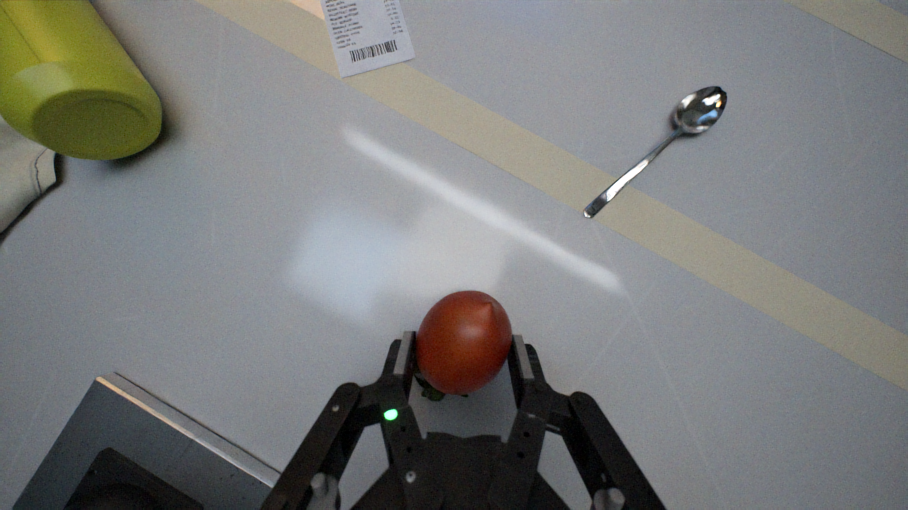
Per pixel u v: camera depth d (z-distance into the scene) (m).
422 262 0.232
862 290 0.232
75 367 0.226
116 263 0.232
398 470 0.110
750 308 0.230
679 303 0.230
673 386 0.226
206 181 0.237
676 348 0.228
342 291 0.230
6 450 0.221
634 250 0.234
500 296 0.230
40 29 0.175
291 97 0.243
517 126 0.241
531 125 0.241
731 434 0.223
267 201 0.236
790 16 0.249
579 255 0.233
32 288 0.230
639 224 0.235
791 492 0.220
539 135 0.241
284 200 0.236
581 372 0.226
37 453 0.221
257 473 0.209
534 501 0.107
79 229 0.234
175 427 0.210
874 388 0.226
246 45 0.246
